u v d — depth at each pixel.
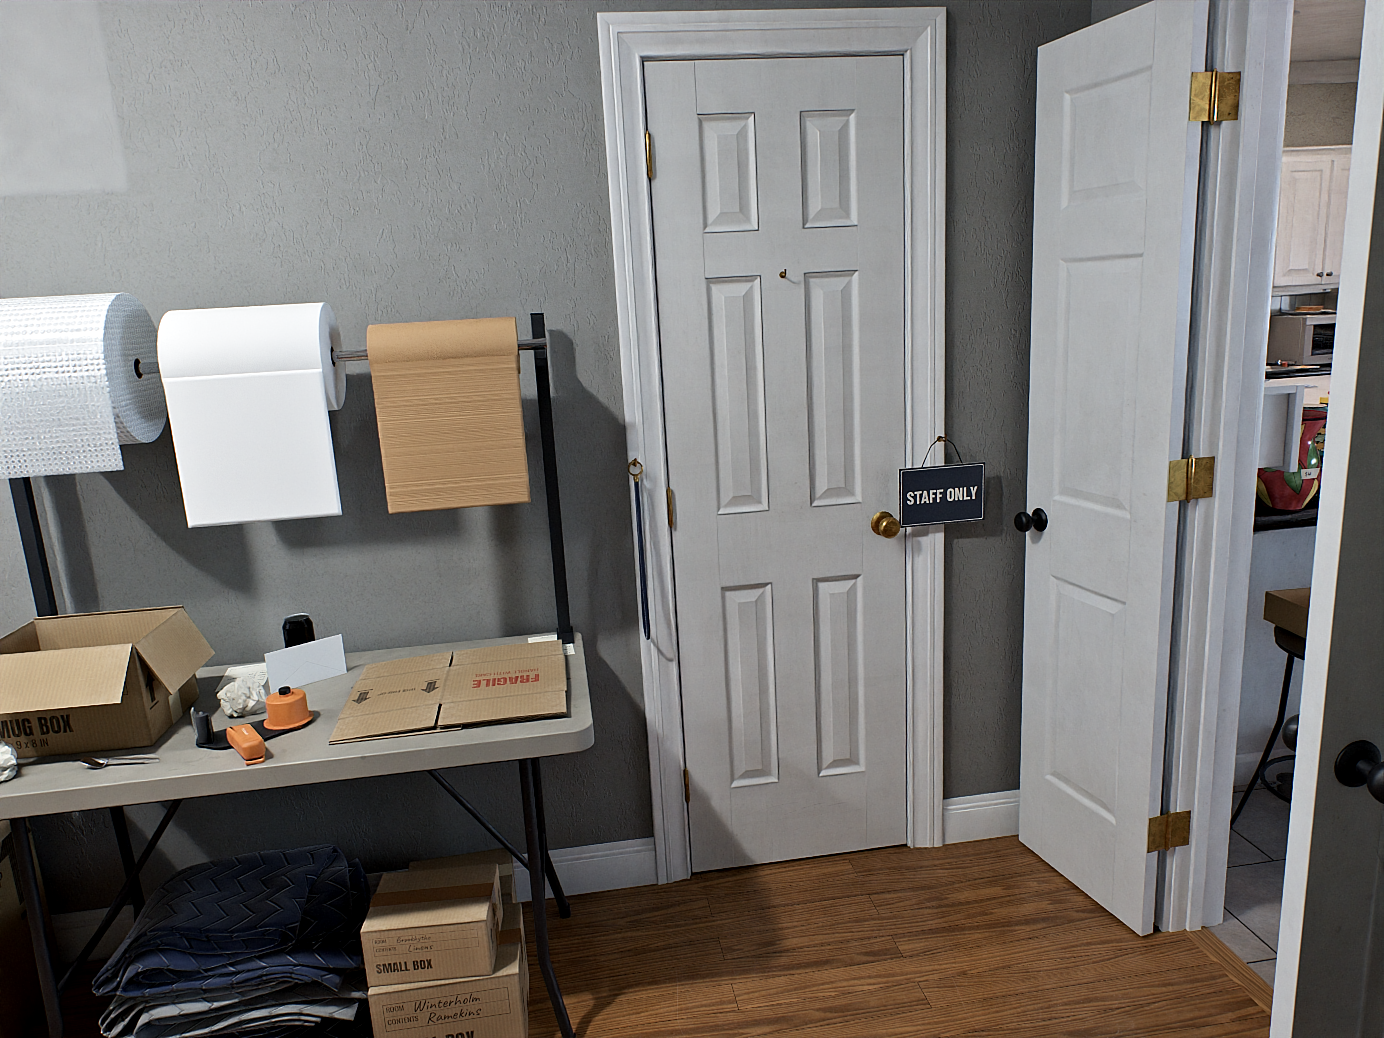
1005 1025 2.013
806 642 2.503
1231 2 1.824
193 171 2.061
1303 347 5.755
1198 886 2.239
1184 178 1.874
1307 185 5.658
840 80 2.218
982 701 2.615
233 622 2.276
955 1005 2.077
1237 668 2.147
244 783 1.732
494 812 2.475
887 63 2.225
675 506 2.375
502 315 2.217
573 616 2.395
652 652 2.426
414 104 2.097
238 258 2.111
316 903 2.055
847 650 2.527
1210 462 2.022
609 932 2.382
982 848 2.648
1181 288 1.922
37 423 1.830
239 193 2.084
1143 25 1.922
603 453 2.320
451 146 2.126
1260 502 2.467
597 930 2.393
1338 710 1.133
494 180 2.153
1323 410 2.483
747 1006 2.108
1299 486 2.369
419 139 2.113
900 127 2.260
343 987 2.018
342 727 1.857
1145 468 2.058
